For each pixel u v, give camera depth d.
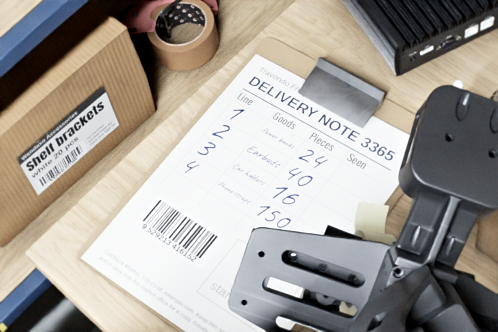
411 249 0.435
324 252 0.458
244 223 0.963
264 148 1.002
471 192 0.412
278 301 0.463
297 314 0.463
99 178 1.404
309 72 1.043
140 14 1.466
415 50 1.004
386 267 0.439
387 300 0.400
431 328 0.391
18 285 1.337
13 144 1.247
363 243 0.457
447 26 0.998
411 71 1.032
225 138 1.013
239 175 0.990
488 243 0.894
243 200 0.975
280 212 0.964
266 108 1.025
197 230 0.965
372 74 1.036
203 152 1.008
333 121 1.007
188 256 0.952
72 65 1.258
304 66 1.047
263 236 0.459
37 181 1.327
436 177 0.413
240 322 0.912
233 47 1.490
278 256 0.460
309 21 1.080
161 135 1.030
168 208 0.981
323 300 0.477
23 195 1.325
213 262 0.946
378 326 0.377
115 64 1.305
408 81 1.026
